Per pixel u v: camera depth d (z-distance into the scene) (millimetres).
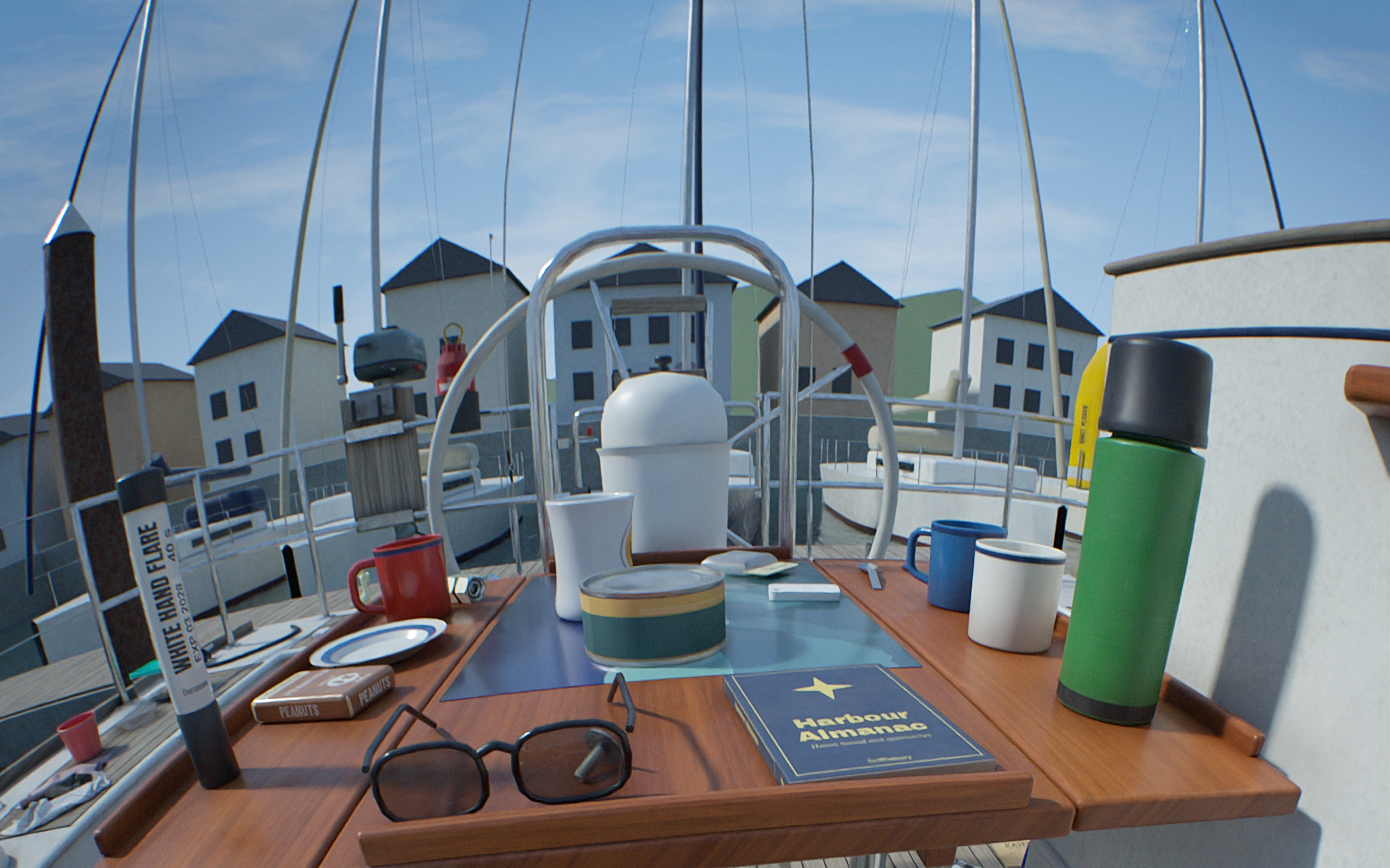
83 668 4857
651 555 902
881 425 1128
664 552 904
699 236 682
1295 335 336
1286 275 321
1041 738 437
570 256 664
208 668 1636
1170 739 452
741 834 335
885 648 582
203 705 348
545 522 862
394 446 1787
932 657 570
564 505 583
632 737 422
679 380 829
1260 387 385
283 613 5513
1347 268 272
